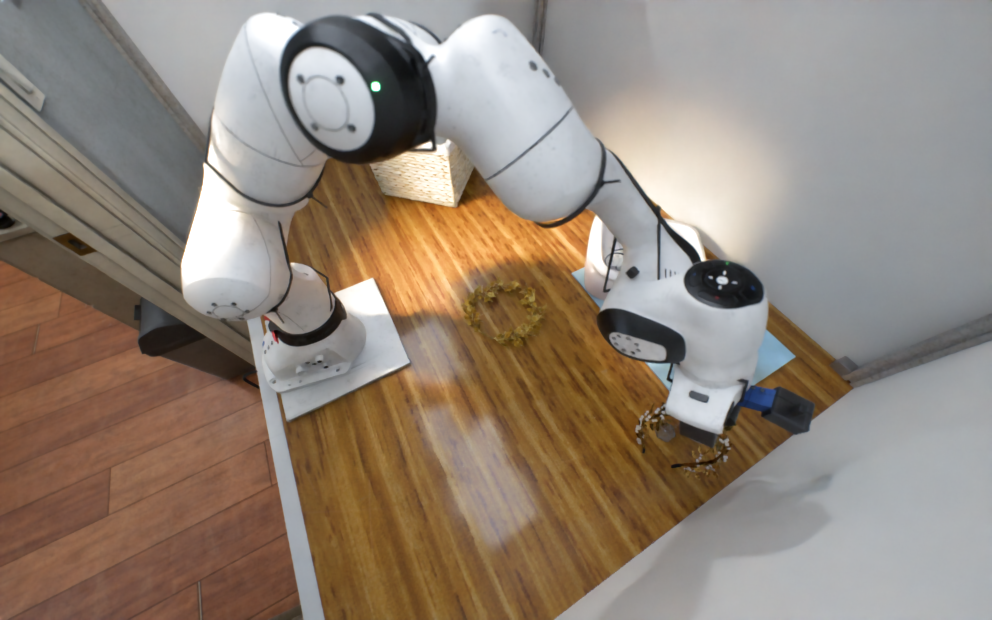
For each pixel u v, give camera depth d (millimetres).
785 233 750
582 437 677
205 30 792
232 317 435
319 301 606
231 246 420
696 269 360
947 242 546
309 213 1009
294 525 601
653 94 891
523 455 659
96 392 1560
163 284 916
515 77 278
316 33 236
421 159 887
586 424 690
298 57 243
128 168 889
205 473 1384
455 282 877
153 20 744
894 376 643
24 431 1469
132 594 1184
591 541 587
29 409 1519
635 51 886
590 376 744
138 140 998
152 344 1217
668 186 967
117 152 874
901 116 534
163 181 1033
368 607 541
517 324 812
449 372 748
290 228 977
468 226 982
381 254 926
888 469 367
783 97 654
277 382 714
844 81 573
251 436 1460
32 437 1456
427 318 820
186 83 843
